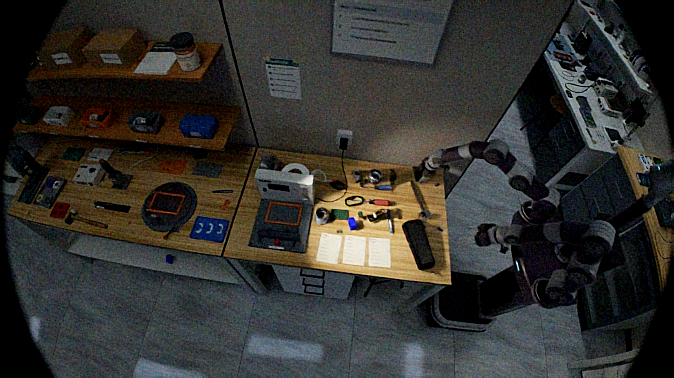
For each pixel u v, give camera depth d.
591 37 2.825
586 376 1.824
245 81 1.342
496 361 2.002
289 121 1.540
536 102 3.481
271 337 2.028
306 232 1.460
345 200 1.564
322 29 1.089
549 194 1.177
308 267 1.388
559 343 2.068
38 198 1.460
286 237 1.405
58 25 1.087
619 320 1.741
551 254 1.206
